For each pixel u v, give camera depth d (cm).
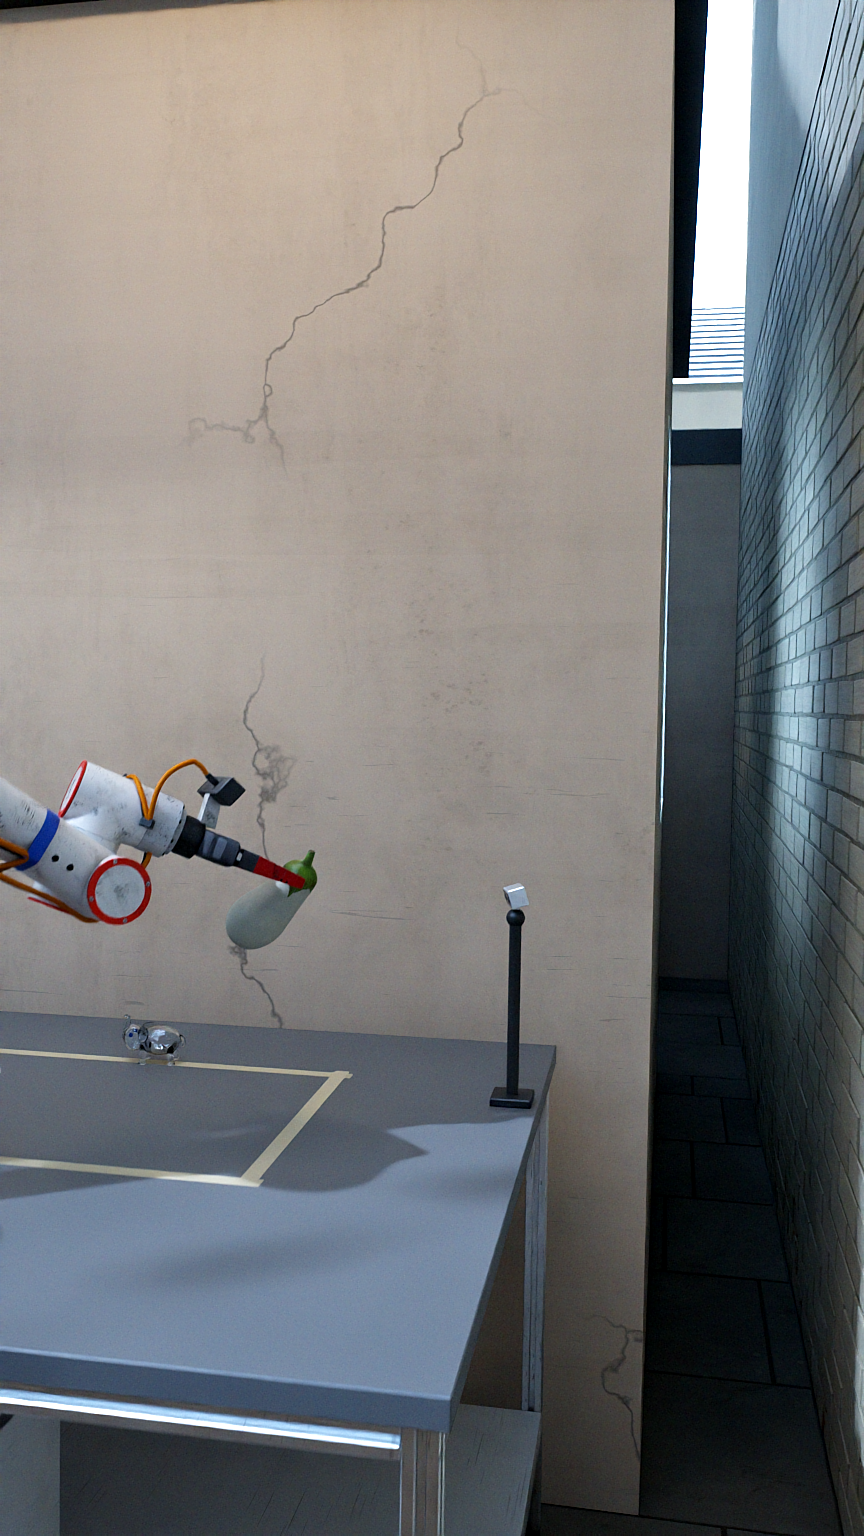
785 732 370.5
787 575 377.7
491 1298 230.2
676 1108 458.2
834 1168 244.0
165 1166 159.5
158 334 234.8
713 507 669.1
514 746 225.6
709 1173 394.9
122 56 234.1
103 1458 202.6
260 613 233.3
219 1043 217.2
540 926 226.0
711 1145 420.6
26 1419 164.9
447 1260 133.8
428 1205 148.4
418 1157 164.1
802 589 331.3
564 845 224.6
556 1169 227.1
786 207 410.0
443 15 223.0
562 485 222.3
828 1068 258.0
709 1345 288.0
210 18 230.7
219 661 235.1
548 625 223.7
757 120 586.3
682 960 681.0
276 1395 109.9
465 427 225.0
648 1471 240.0
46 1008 244.1
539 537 223.4
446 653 227.2
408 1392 108.0
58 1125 174.1
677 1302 308.8
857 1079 218.1
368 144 226.3
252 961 236.1
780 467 410.5
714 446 666.6
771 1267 328.9
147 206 234.3
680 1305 307.2
